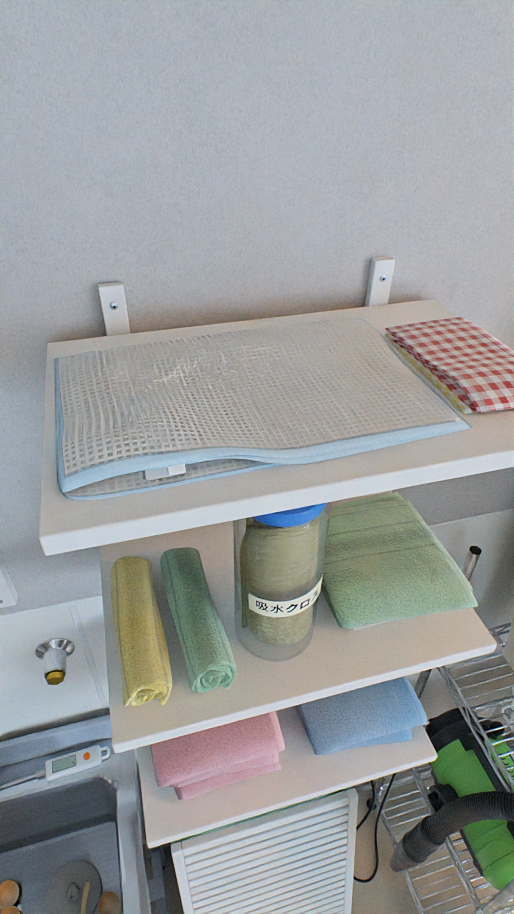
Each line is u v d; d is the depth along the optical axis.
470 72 0.497
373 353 0.513
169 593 0.626
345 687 0.577
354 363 0.493
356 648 0.605
